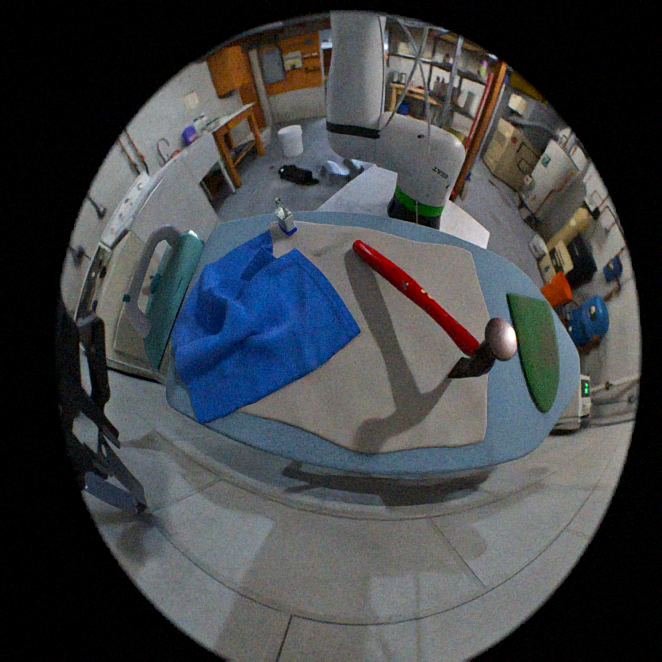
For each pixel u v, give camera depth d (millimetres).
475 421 228
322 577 120
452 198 1237
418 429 230
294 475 401
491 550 117
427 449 225
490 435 223
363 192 459
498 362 247
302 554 153
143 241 544
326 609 76
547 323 252
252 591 74
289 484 347
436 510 274
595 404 550
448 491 352
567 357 243
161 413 410
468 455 219
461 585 82
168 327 269
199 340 216
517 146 945
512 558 79
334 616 68
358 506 303
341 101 175
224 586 63
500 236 1402
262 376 241
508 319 262
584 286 800
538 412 223
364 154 280
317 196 1459
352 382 244
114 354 428
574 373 232
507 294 268
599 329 513
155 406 433
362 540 199
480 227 441
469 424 228
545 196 932
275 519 212
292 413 236
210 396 232
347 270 278
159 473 160
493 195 1594
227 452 400
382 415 235
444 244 292
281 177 1532
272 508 239
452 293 270
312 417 235
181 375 222
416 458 223
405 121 197
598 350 612
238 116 913
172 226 225
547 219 1262
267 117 1928
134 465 122
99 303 289
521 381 238
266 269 257
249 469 356
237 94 890
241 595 63
